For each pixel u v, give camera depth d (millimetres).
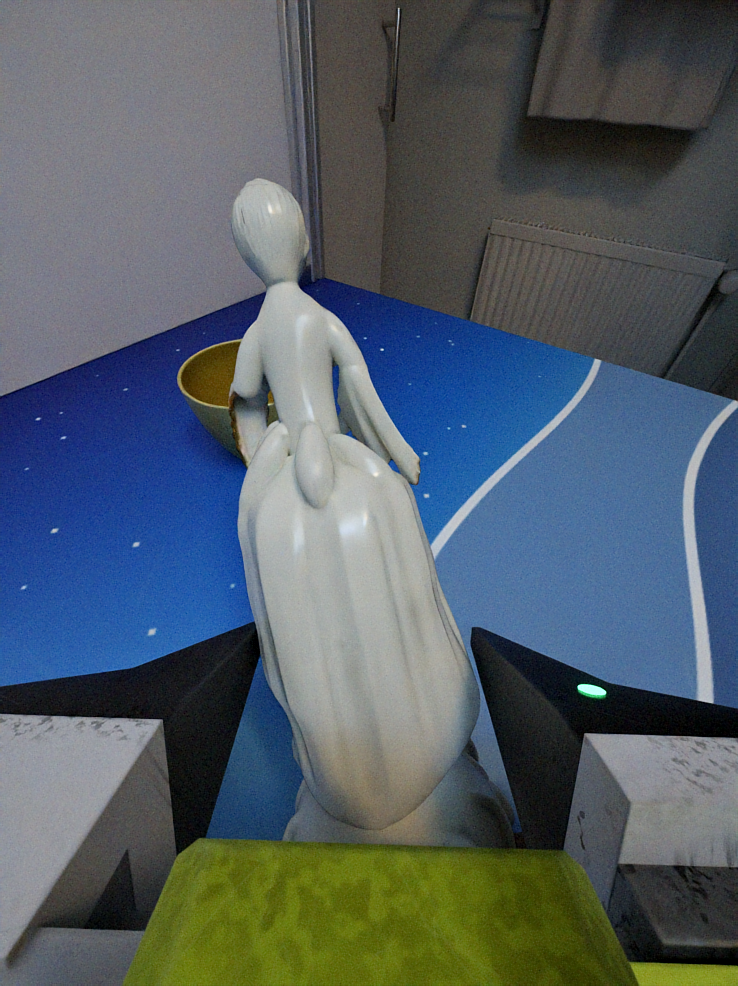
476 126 1225
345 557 95
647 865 52
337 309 545
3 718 60
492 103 1172
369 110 918
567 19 899
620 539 285
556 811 68
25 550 266
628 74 889
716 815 50
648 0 819
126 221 403
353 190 989
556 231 1185
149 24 351
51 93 322
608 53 895
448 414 384
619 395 415
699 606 250
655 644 232
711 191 1022
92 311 415
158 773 60
